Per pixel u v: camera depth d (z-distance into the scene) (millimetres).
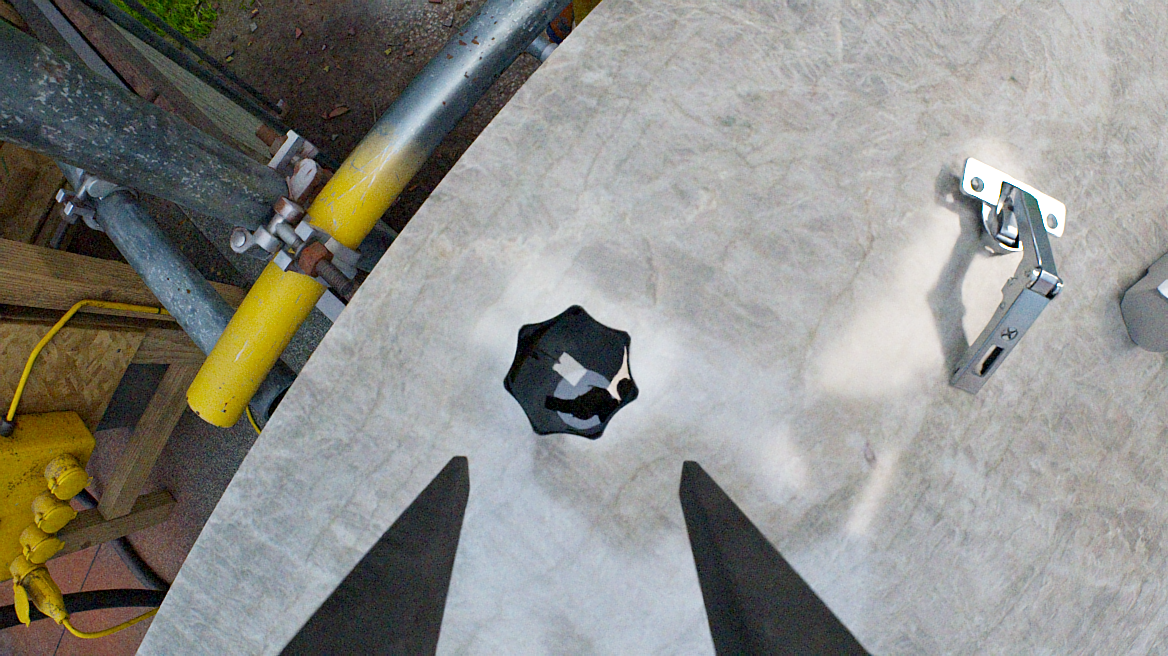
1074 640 229
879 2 246
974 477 236
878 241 242
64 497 582
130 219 446
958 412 238
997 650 232
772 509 241
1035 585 232
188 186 281
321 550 250
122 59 982
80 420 647
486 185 251
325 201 372
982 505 235
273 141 395
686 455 243
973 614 233
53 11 1044
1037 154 239
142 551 1132
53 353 567
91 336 621
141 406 1011
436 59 374
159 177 256
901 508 238
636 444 244
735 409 243
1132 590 228
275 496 251
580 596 243
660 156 248
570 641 243
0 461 480
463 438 248
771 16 248
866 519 238
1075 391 234
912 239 241
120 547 1100
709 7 250
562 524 245
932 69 243
